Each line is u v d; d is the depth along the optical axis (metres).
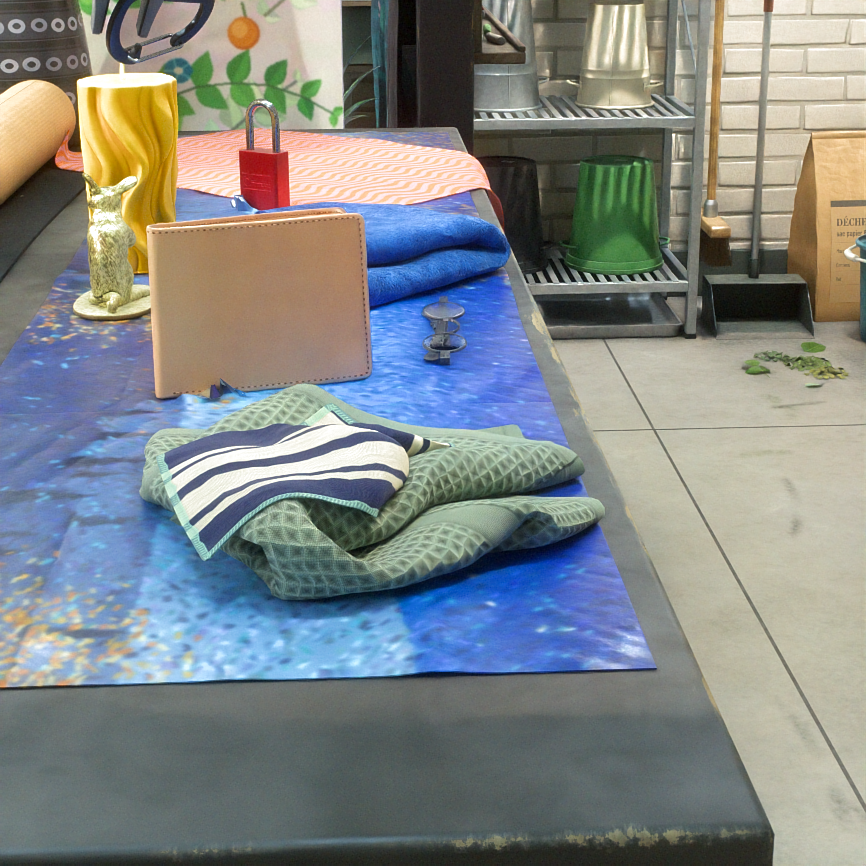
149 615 0.622
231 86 1.795
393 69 1.917
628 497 3.198
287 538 0.617
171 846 0.479
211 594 0.639
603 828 0.486
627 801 0.499
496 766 0.519
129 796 0.503
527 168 4.244
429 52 1.793
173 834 0.483
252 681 0.574
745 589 2.791
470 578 0.652
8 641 0.602
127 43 1.776
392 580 0.624
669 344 4.210
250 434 0.721
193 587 0.646
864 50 4.495
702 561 2.903
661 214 4.557
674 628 0.611
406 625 0.611
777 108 4.532
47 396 0.879
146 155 1.110
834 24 4.468
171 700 0.561
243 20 1.776
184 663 0.584
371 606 0.628
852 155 4.365
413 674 0.578
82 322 1.022
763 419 3.639
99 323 1.020
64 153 1.554
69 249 1.221
